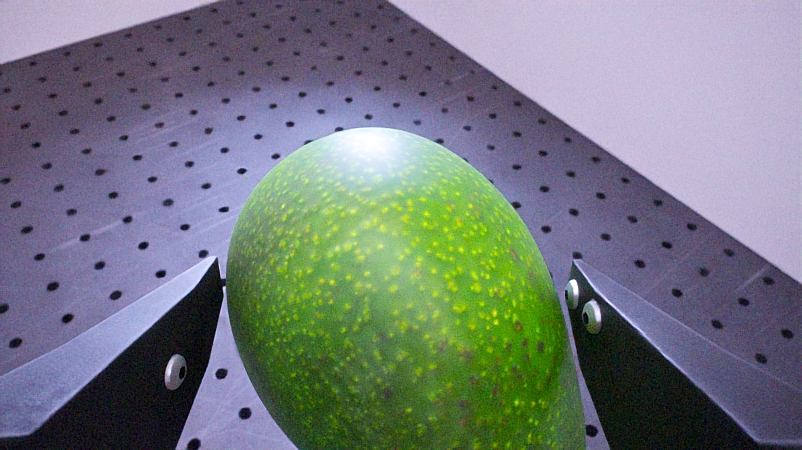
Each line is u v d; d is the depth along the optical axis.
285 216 0.113
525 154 0.416
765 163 0.331
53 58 0.480
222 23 0.523
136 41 0.500
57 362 0.086
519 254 0.114
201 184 0.388
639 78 0.373
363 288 0.102
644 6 0.350
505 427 0.107
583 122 0.426
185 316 0.108
